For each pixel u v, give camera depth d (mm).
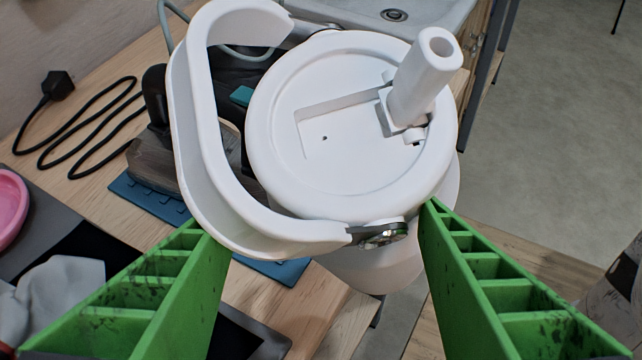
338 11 808
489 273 96
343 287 441
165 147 476
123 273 86
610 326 339
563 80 2103
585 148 1793
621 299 334
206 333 99
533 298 83
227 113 405
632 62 2250
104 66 678
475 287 82
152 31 744
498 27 1349
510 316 73
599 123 1901
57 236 457
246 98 394
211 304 104
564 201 1605
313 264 458
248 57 609
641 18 2608
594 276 599
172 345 76
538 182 1665
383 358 1230
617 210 1578
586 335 69
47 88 600
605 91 2061
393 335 1276
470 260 95
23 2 542
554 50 2279
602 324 349
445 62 103
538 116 1917
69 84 624
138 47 712
